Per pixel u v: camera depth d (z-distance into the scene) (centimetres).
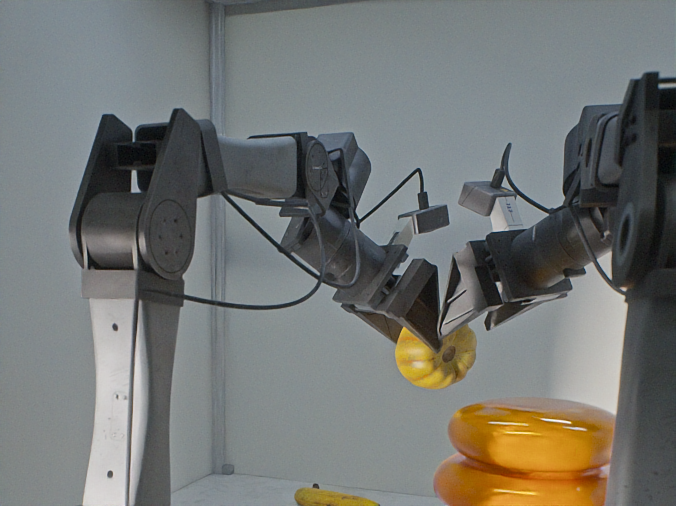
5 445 107.7
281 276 150.8
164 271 65.8
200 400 156.2
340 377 151.3
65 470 120.1
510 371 139.5
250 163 74.7
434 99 133.8
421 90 134.2
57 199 111.5
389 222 141.0
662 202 50.9
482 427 82.5
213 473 164.6
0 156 101.1
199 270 149.7
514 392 140.1
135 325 64.2
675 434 53.5
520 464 80.9
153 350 67.1
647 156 50.8
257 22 141.5
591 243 80.0
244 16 142.1
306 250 90.8
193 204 67.6
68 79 111.0
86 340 120.9
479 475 83.9
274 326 153.8
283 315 152.5
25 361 109.3
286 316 152.3
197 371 153.7
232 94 146.1
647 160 50.8
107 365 68.9
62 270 114.1
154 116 130.6
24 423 110.6
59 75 109.3
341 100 139.2
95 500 70.2
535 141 129.8
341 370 150.9
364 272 92.3
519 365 138.7
